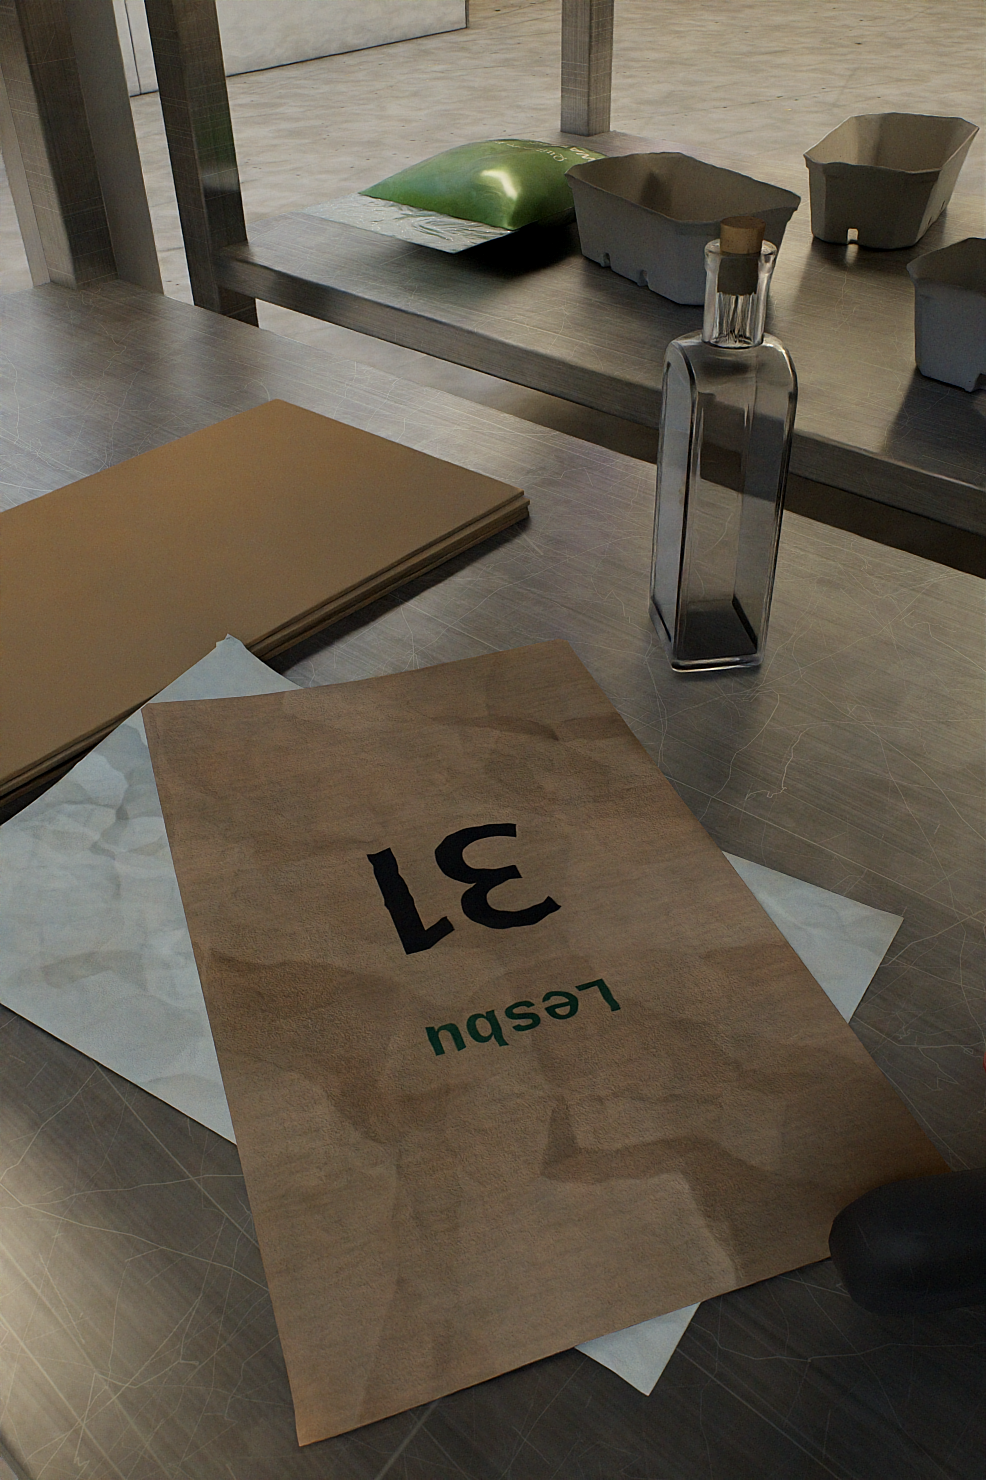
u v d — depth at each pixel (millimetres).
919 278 785
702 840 475
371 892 457
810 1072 392
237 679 554
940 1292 305
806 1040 401
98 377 852
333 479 696
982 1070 394
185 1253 351
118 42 1026
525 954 432
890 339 880
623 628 596
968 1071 394
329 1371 323
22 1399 320
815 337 885
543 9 3491
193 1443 311
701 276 921
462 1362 324
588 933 440
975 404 791
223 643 562
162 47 990
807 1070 392
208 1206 362
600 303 948
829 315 919
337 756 520
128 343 901
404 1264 345
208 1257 350
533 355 881
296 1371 323
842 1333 330
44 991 424
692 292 931
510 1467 305
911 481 731
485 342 905
